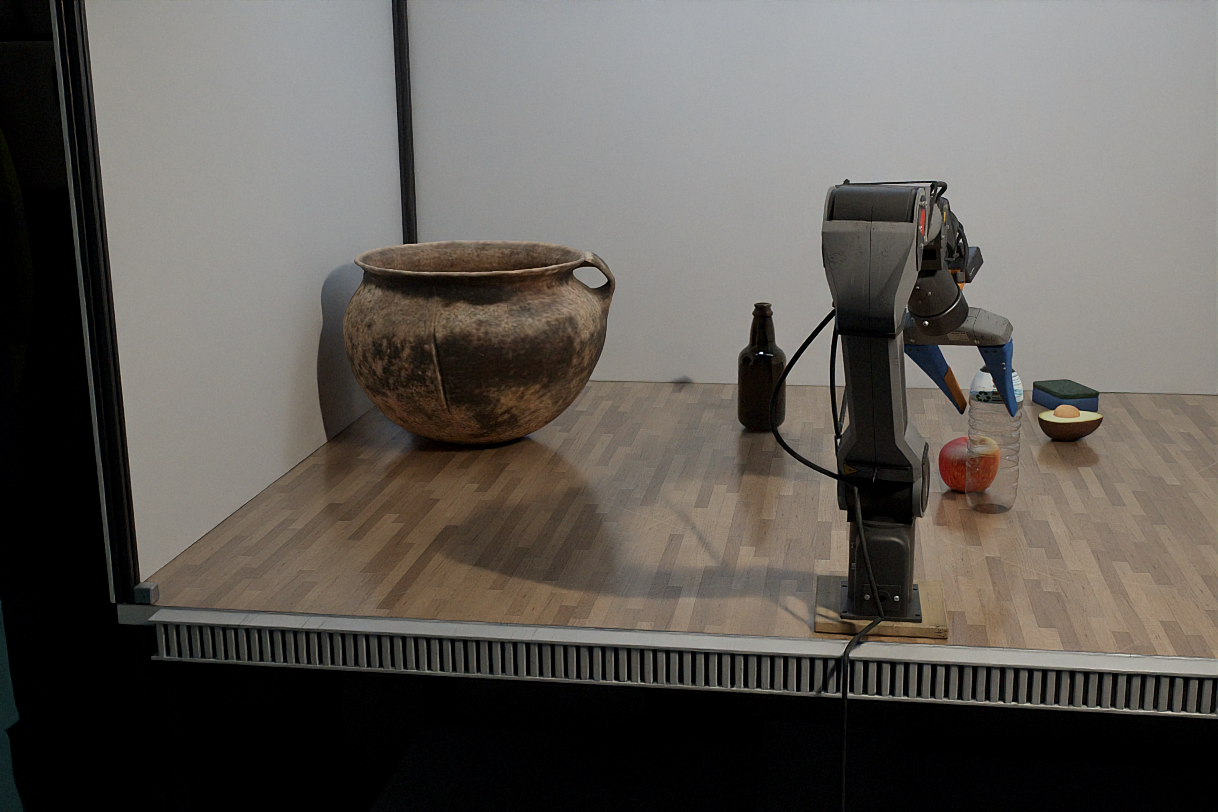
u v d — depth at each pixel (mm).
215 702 2922
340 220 2165
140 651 1540
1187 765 2761
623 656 1411
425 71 2417
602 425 2205
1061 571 1575
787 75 2327
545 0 2358
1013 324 2365
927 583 1510
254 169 1847
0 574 1582
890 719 2746
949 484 1850
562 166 2419
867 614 1416
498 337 1927
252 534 1730
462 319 1927
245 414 1838
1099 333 2347
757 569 1593
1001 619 1447
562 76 2383
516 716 2800
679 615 1468
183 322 1659
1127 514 1760
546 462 2013
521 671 1432
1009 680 1356
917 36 2282
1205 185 2268
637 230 2425
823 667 1385
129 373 1537
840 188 1281
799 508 1799
